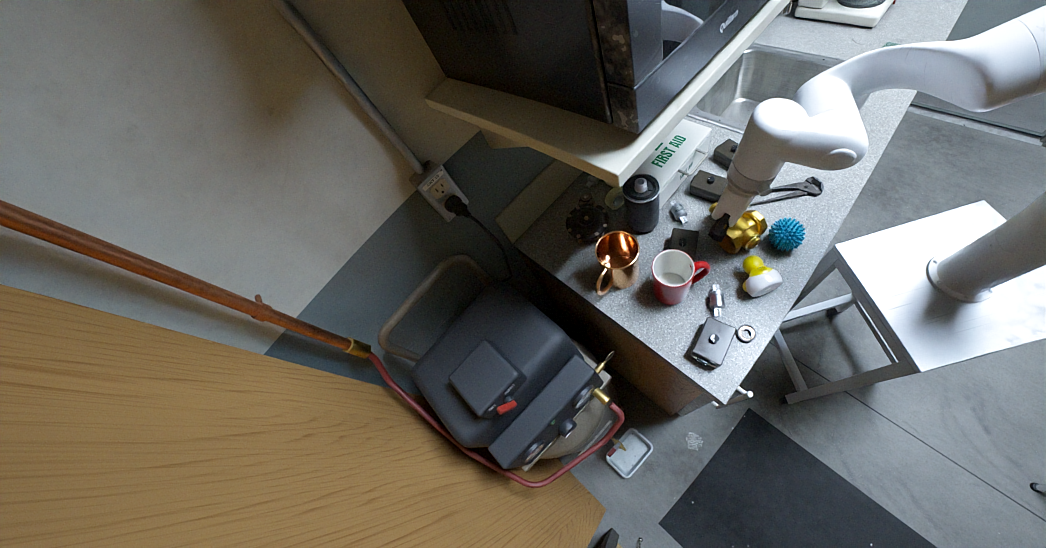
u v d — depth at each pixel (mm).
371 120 449
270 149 378
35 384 215
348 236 525
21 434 189
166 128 297
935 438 941
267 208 412
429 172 529
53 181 256
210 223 371
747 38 316
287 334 533
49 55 219
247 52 311
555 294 974
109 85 252
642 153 291
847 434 1047
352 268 562
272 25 313
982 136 1314
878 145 622
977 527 805
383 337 597
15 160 233
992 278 482
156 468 243
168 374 321
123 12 236
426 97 479
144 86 269
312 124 398
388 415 651
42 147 241
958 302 548
